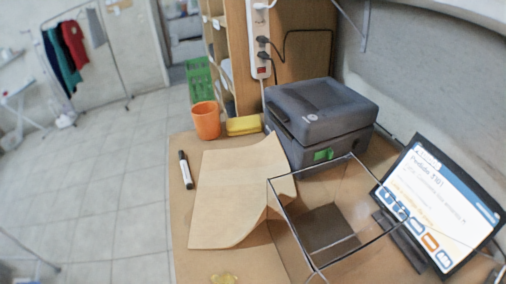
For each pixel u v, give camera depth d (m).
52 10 1.708
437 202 0.255
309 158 0.409
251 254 0.327
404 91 0.434
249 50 0.575
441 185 0.255
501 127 0.197
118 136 2.076
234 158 0.519
